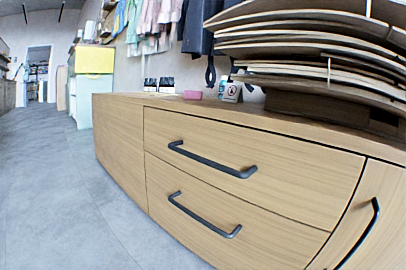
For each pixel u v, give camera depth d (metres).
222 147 0.274
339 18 0.089
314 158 0.179
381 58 0.070
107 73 1.559
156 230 0.456
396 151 0.094
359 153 0.145
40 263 0.164
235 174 0.216
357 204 0.136
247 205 0.254
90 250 0.315
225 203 0.285
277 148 0.213
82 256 0.282
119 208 0.527
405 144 0.117
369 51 0.085
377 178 0.116
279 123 0.207
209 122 0.285
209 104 0.337
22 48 2.592
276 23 0.134
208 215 0.318
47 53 5.537
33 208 0.355
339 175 0.157
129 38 1.082
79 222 0.404
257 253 0.248
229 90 0.492
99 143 0.782
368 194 0.125
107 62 1.470
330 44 0.117
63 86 2.501
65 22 3.659
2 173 0.401
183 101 0.369
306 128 0.183
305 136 0.185
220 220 0.298
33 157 0.714
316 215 0.178
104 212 0.488
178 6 0.727
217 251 0.316
